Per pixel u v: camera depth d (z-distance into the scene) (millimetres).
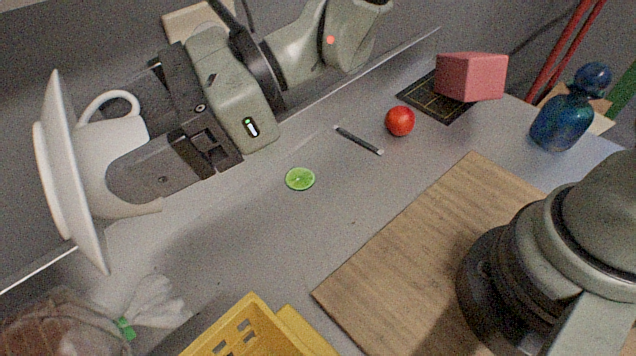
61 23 295
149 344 413
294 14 477
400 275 465
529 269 336
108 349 329
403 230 510
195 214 524
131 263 479
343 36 239
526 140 660
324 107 617
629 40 1340
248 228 520
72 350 308
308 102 590
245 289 459
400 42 729
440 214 531
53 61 306
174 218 496
